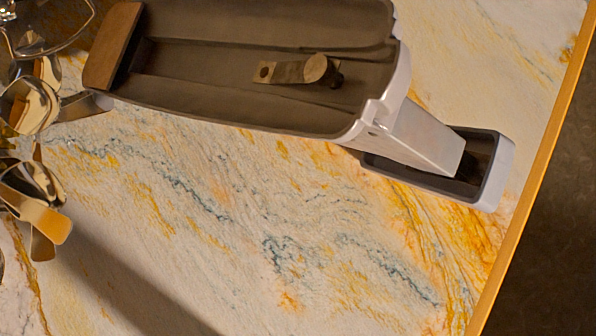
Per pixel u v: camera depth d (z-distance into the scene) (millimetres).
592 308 1385
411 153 448
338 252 535
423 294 532
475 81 547
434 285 533
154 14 513
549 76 547
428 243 536
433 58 548
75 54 548
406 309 531
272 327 530
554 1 553
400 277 533
